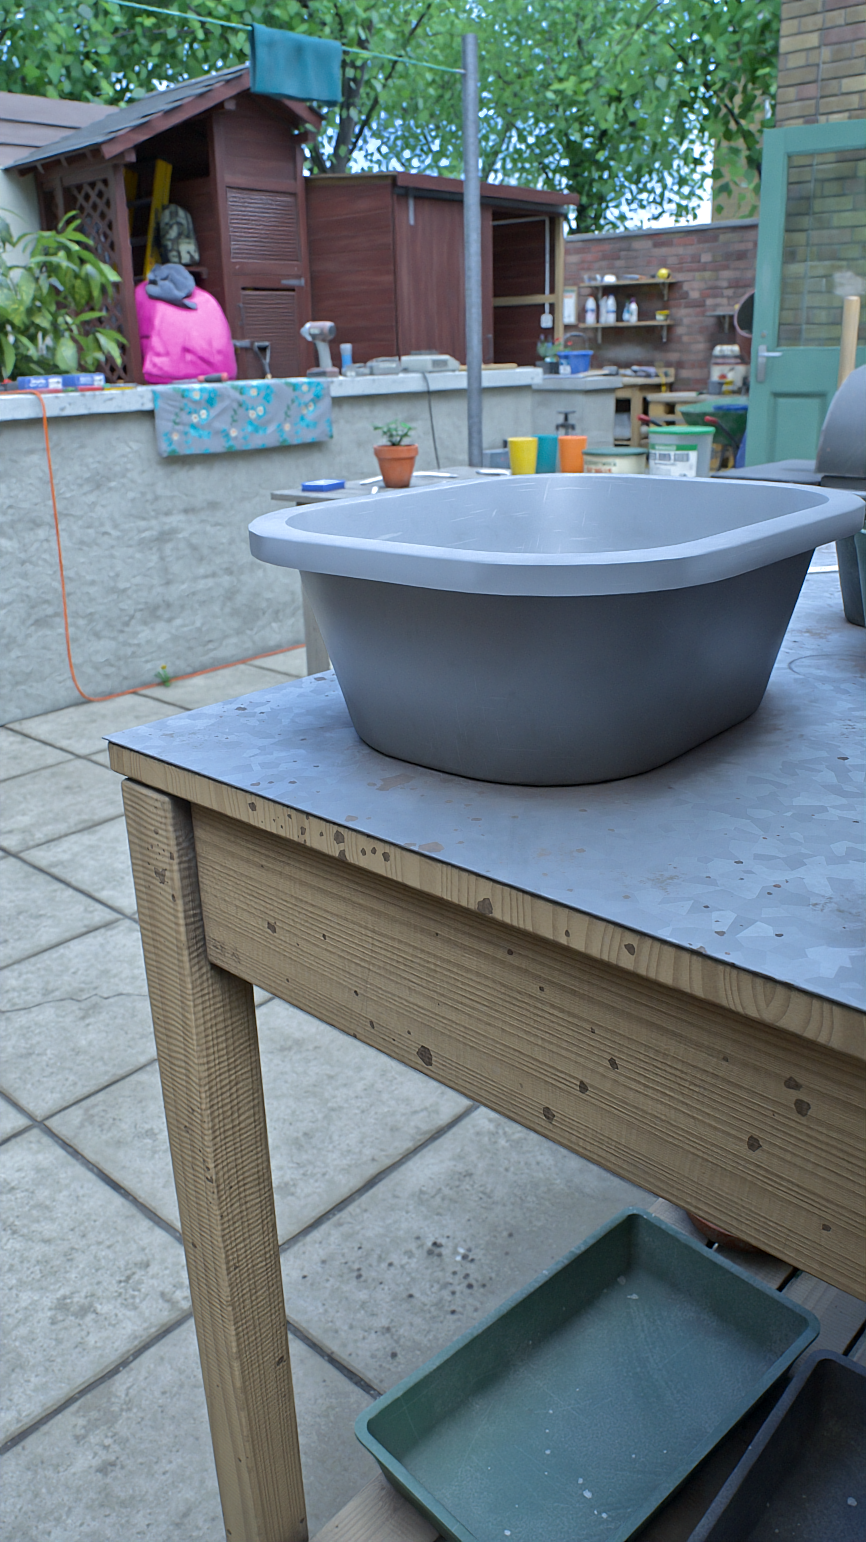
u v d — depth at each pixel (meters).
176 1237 1.424
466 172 2.964
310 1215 1.448
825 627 0.779
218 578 3.937
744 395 8.994
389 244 7.530
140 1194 1.493
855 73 5.278
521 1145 1.566
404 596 0.489
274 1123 1.625
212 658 3.995
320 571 0.489
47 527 3.422
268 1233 0.699
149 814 0.585
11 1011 1.921
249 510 3.972
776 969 0.357
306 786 0.519
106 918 2.238
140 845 0.601
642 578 0.431
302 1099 1.676
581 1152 0.452
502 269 9.261
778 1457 0.816
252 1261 0.694
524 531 0.707
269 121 7.555
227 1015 0.633
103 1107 1.669
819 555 1.041
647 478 0.687
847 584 0.774
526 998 0.449
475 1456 0.855
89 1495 1.086
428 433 4.547
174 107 6.786
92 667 3.641
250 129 7.448
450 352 8.076
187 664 3.920
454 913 0.464
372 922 0.502
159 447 3.604
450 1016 0.483
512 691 0.481
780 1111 0.380
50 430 3.357
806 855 0.435
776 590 0.550
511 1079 0.468
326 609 0.531
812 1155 0.376
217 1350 0.716
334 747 0.569
